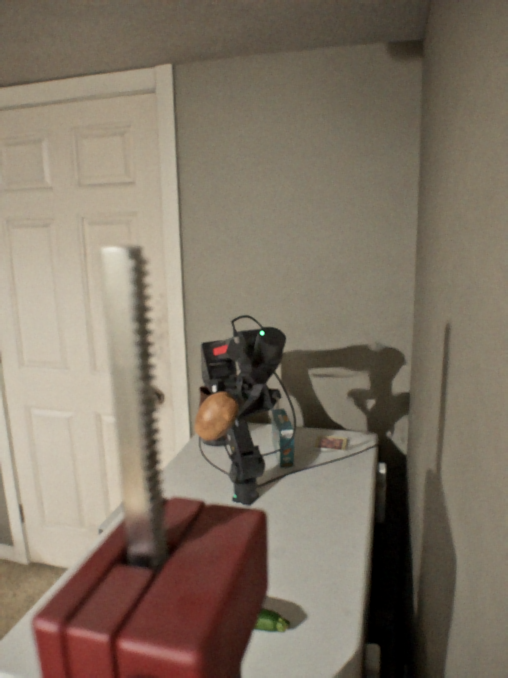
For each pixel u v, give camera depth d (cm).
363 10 127.3
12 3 117.0
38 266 199.1
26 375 211.9
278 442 147.1
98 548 37.1
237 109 166.2
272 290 176.3
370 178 160.2
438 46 96.0
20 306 206.3
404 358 169.6
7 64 160.8
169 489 135.0
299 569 101.9
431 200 106.7
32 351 208.7
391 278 165.1
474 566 43.7
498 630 33.6
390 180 158.7
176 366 190.4
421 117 150.0
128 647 28.4
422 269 129.3
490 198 43.3
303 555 106.4
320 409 181.1
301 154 164.0
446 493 65.1
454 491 58.2
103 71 173.0
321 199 165.5
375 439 164.9
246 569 35.7
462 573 49.5
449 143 75.4
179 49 153.9
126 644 28.5
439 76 93.3
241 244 175.7
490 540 38.0
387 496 181.6
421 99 151.4
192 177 175.1
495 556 36.1
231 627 32.4
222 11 126.9
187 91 169.1
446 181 78.5
